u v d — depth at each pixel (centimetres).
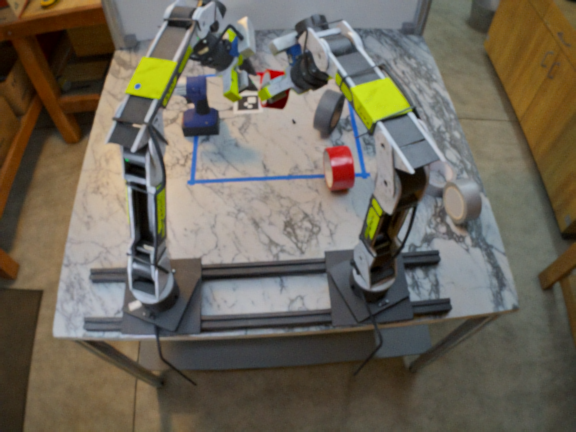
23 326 183.1
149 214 81.5
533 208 222.1
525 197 225.8
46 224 213.5
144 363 156.5
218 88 135.9
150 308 93.3
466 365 179.2
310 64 75.2
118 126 64.9
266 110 130.9
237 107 131.4
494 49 266.3
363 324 97.4
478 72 279.3
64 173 230.8
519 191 227.8
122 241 107.4
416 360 168.7
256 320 94.7
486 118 256.1
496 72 279.8
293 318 95.0
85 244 106.7
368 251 82.0
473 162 121.9
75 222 110.1
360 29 153.7
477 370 177.8
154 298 87.0
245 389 174.4
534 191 228.1
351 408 170.6
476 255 106.4
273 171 119.0
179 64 65.5
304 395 173.4
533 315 190.5
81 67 223.2
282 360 158.7
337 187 110.4
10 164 192.1
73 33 215.4
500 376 175.9
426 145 59.6
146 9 138.8
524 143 246.6
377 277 88.3
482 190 116.9
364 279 89.6
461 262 105.4
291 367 179.6
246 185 116.6
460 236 109.3
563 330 185.9
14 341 178.9
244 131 126.4
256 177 117.9
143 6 137.5
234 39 81.5
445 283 102.5
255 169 119.3
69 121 228.1
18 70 196.4
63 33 245.8
